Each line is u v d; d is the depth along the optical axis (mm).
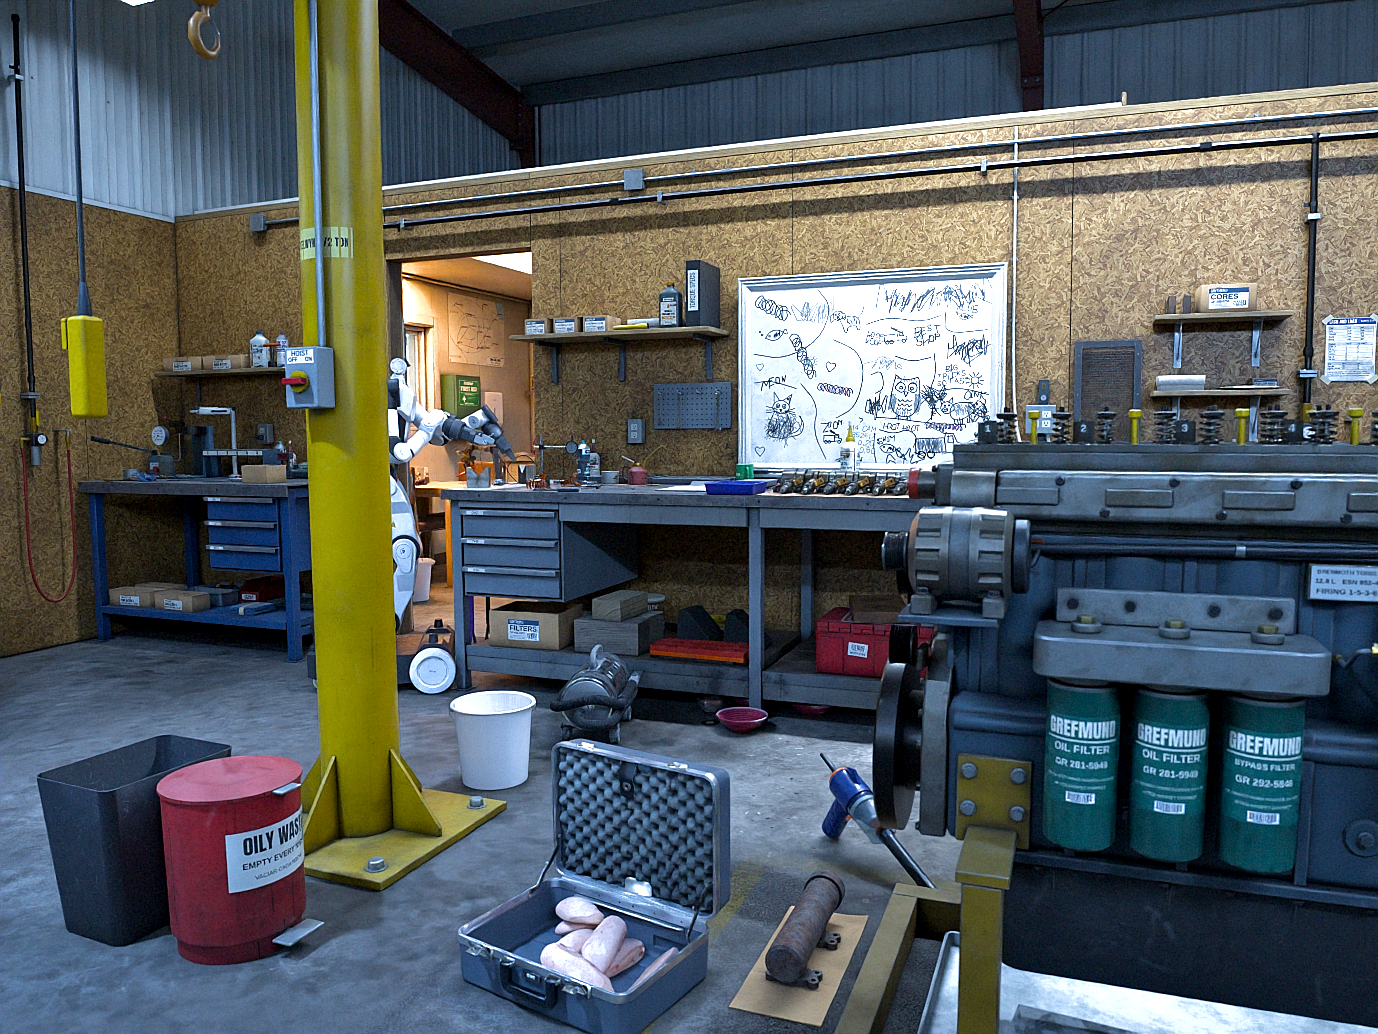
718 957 2166
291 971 2107
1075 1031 1863
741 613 4414
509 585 4288
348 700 2723
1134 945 1615
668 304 4564
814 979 2046
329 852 2660
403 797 2797
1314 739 1471
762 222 4631
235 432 5812
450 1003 1993
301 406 2598
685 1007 1976
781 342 4598
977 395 4299
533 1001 1919
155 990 2028
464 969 2059
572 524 4266
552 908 2319
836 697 3818
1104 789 1491
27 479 5159
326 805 2712
